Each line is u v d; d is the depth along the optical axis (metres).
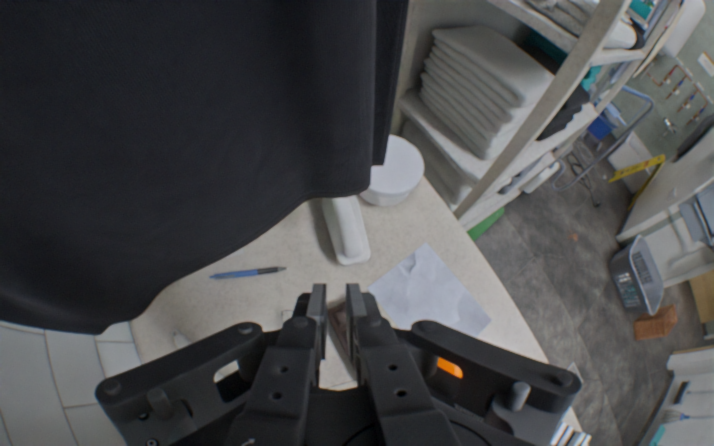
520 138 0.350
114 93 0.063
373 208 0.439
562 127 0.584
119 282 0.156
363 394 0.051
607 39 0.153
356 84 0.133
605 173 1.679
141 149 0.091
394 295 0.378
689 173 0.767
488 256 1.334
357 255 0.349
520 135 0.347
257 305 0.364
